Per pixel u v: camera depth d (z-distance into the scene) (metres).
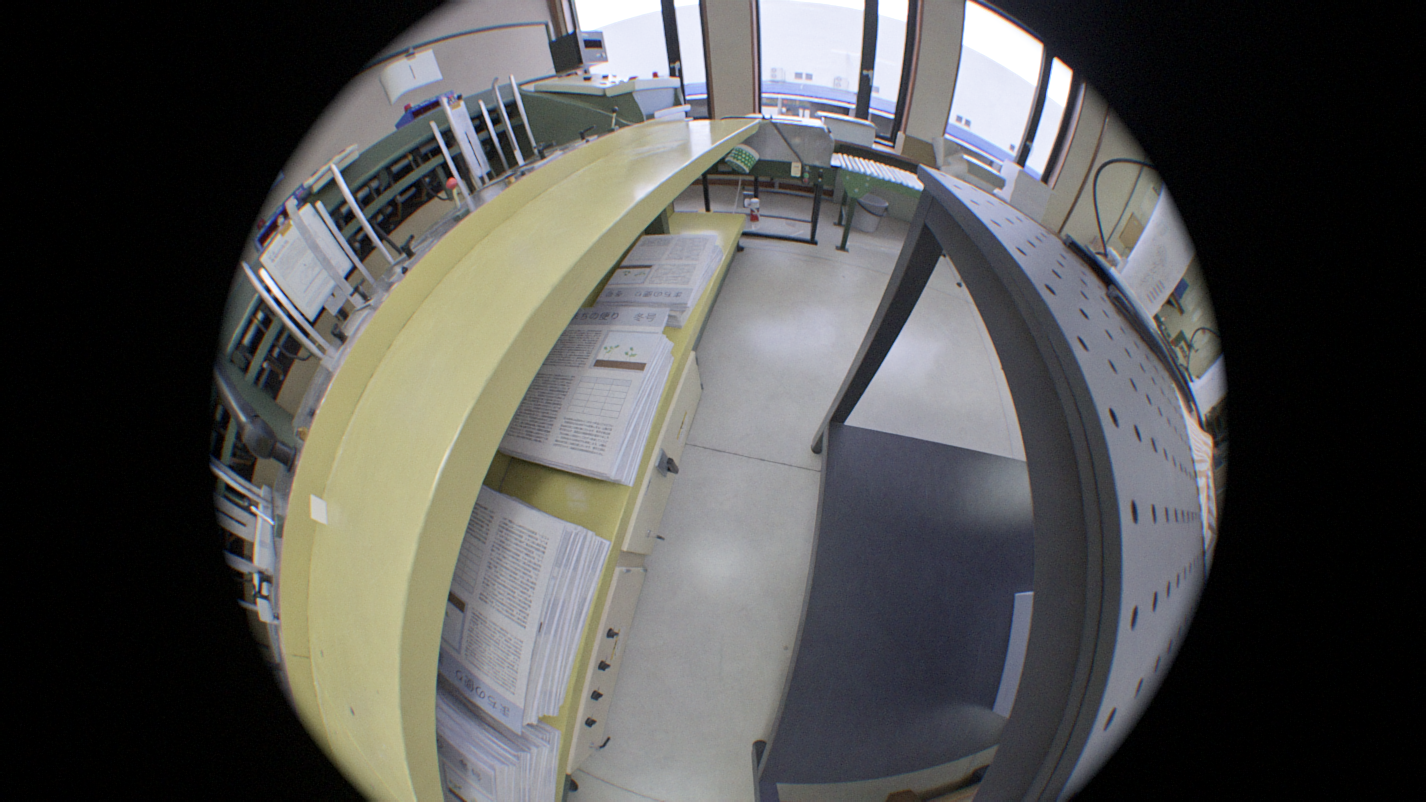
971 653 0.444
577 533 0.466
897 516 0.639
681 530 0.888
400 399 0.203
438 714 0.212
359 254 0.318
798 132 0.948
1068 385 0.083
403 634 0.105
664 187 0.386
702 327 1.115
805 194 1.948
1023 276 0.110
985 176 1.060
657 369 0.684
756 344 1.200
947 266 1.513
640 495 0.694
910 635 0.504
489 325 0.231
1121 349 0.081
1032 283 0.102
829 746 0.397
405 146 0.215
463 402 0.189
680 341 0.820
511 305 0.241
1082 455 0.071
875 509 0.653
